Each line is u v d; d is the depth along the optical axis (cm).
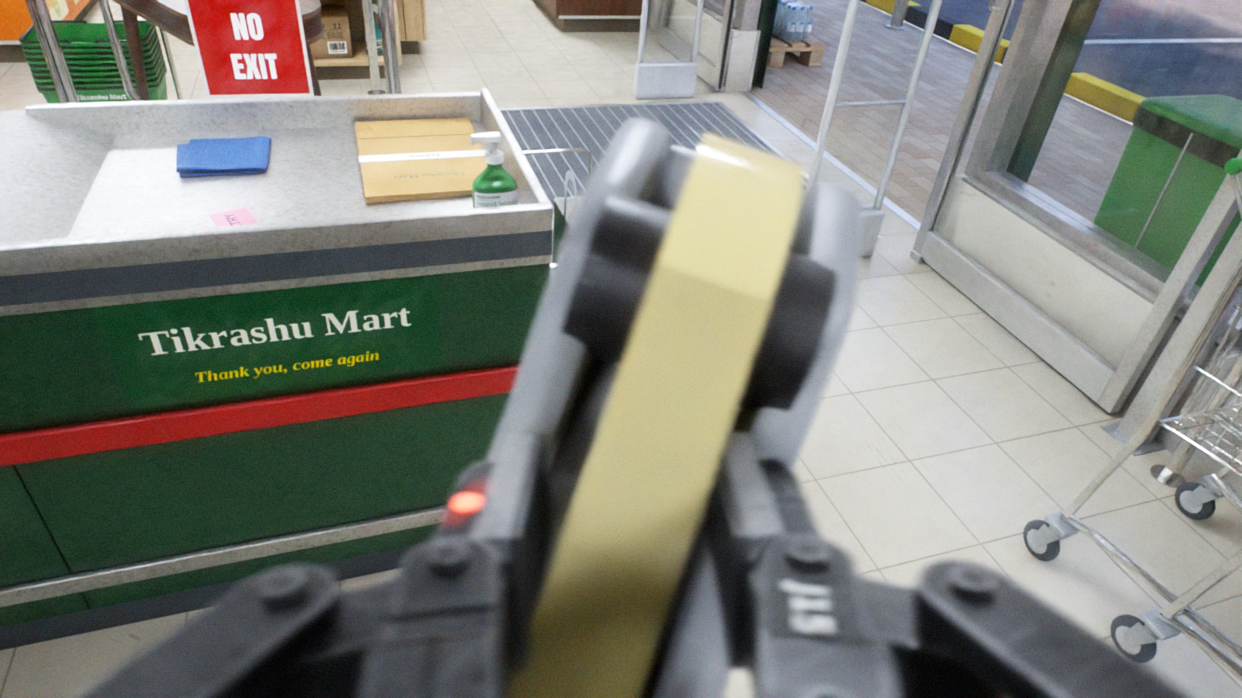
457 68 463.8
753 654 10.2
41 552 137.8
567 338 15.0
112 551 142.6
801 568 9.6
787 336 14.1
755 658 10.1
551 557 15.7
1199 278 239.9
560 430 15.4
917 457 217.5
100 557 142.6
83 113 152.2
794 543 9.9
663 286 12.4
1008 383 249.5
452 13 565.2
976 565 9.6
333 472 148.5
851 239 15.9
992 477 213.4
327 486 150.0
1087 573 188.6
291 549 154.6
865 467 212.6
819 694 6.9
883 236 327.6
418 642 7.6
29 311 111.9
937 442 223.4
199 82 410.7
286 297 124.6
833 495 203.0
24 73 401.2
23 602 141.2
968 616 8.7
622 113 422.0
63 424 125.0
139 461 133.5
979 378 250.4
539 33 540.4
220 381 129.5
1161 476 218.4
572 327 14.7
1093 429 233.9
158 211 132.5
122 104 153.6
